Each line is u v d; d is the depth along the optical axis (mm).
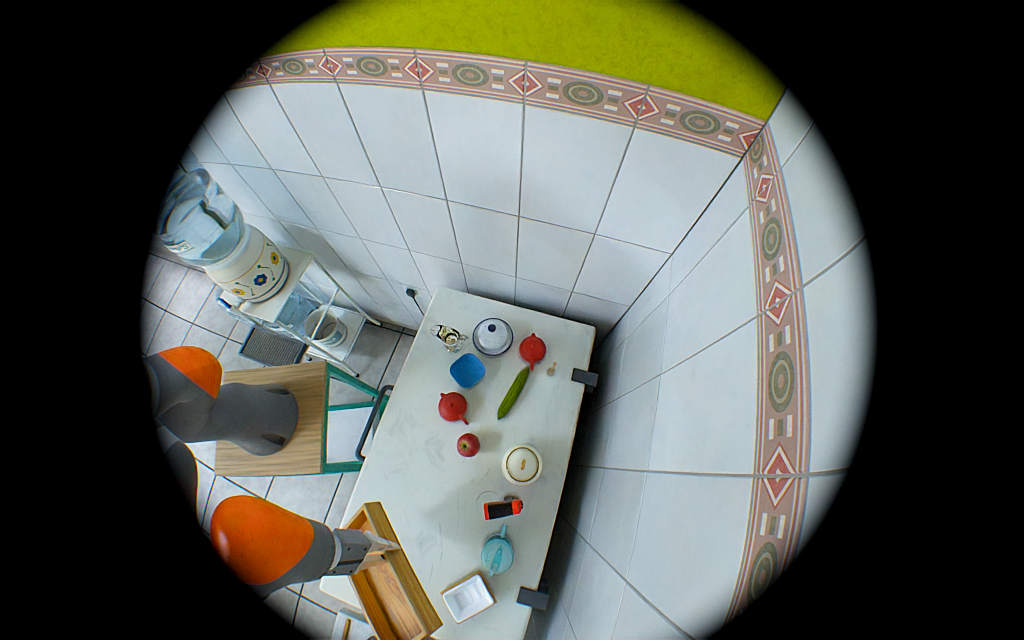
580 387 1040
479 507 903
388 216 984
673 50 398
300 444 961
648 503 542
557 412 1009
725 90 421
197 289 2158
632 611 454
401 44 495
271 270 1150
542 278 1058
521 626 781
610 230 774
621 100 491
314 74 575
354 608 1440
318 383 1038
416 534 872
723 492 356
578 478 1117
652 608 405
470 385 1029
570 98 514
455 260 1114
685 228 694
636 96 477
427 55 502
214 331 2027
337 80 582
